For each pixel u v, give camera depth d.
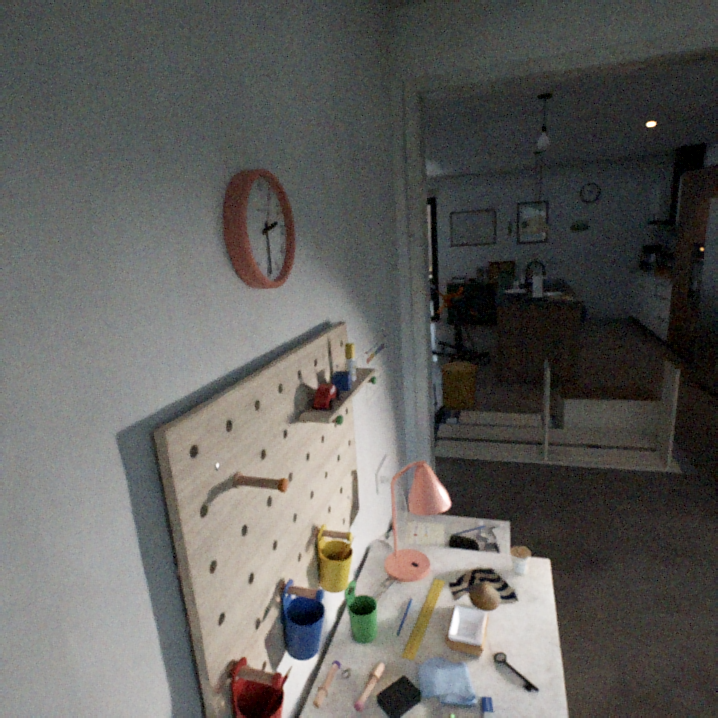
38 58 0.514
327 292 1.339
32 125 0.508
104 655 0.605
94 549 0.589
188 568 0.696
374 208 1.796
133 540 0.651
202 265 0.792
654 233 8.120
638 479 3.376
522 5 1.810
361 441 1.663
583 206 8.310
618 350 6.600
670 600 2.309
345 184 1.477
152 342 0.682
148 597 0.679
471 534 1.959
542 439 4.038
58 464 0.541
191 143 0.761
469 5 1.857
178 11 0.729
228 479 0.792
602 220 8.284
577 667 2.000
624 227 8.220
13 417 0.491
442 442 4.115
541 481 3.439
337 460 1.316
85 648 0.578
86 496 0.577
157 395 0.693
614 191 8.125
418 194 2.077
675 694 1.860
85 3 0.570
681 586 2.390
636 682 1.918
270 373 0.928
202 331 0.793
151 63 0.675
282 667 1.090
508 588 1.463
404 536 1.977
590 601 2.337
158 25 0.688
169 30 0.710
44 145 0.521
